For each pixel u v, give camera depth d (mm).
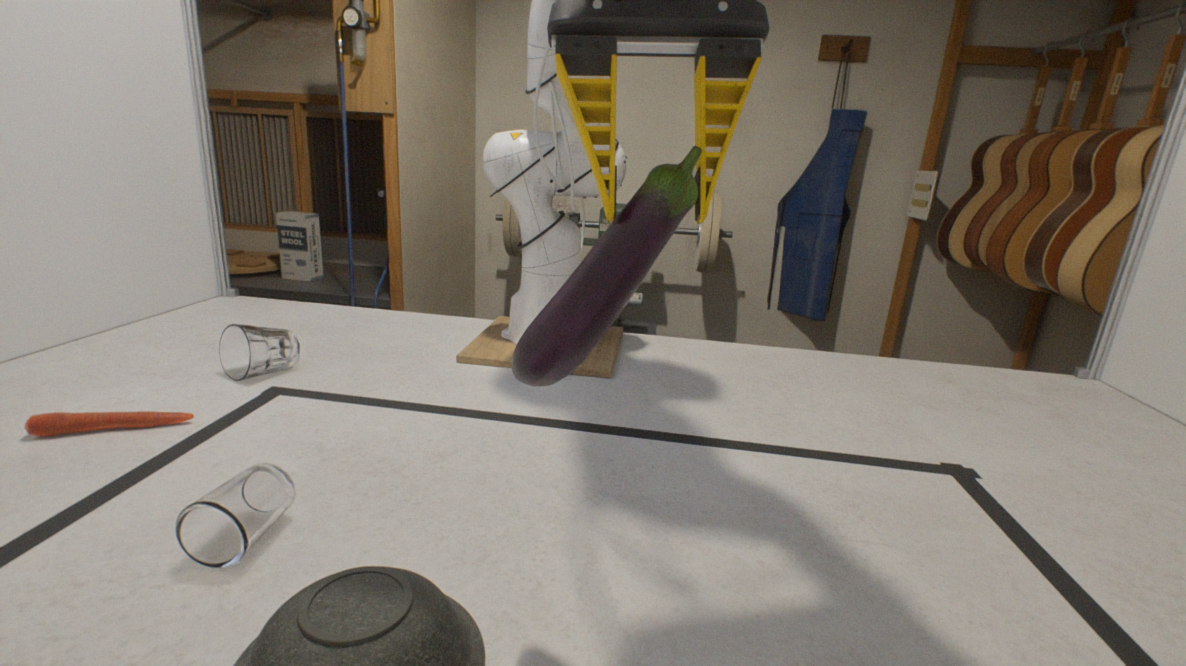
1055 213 1735
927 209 2257
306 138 2406
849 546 610
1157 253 1064
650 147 2535
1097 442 891
